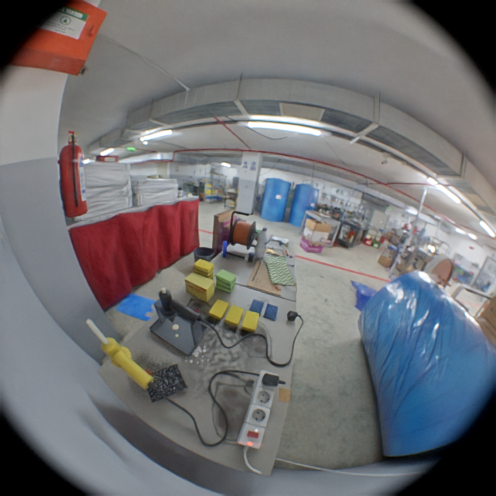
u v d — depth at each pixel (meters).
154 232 1.493
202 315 0.556
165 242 1.710
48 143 0.194
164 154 5.529
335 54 0.439
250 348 0.446
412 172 1.710
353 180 5.465
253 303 0.658
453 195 1.032
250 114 1.520
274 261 1.050
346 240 3.850
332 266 2.614
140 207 1.237
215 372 0.347
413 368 0.274
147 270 1.461
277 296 0.733
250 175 5.233
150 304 1.260
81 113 1.050
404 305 0.591
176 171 7.387
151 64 0.673
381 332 0.662
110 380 0.212
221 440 0.156
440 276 0.954
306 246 3.101
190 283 0.620
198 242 2.462
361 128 1.028
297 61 0.671
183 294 0.645
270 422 0.210
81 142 2.355
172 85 1.164
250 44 0.558
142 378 0.176
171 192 1.621
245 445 0.139
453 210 1.579
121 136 2.168
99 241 0.858
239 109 1.408
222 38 0.494
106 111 1.351
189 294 0.653
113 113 1.509
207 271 0.683
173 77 0.998
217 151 6.034
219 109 1.439
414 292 0.577
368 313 0.906
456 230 2.718
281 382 0.292
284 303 0.684
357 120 0.924
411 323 0.460
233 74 1.021
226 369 0.362
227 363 0.382
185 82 1.140
